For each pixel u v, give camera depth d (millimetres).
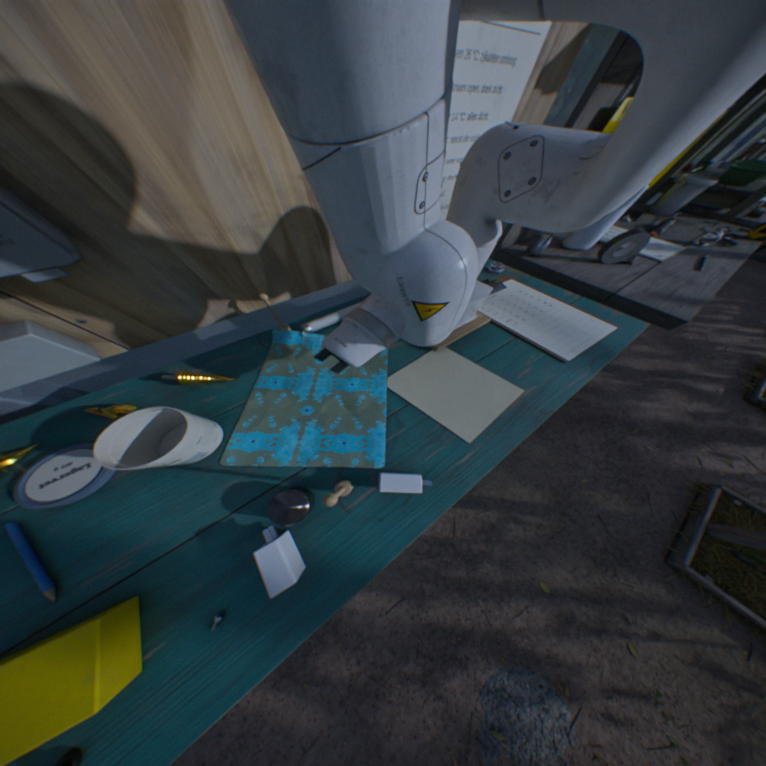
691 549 875
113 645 174
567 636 761
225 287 319
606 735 648
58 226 194
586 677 710
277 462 279
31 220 160
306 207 292
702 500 1010
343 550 233
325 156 92
